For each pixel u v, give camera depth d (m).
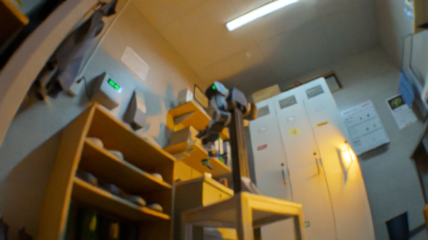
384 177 1.613
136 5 2.091
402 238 1.022
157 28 2.345
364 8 1.980
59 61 0.775
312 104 1.982
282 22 2.287
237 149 1.182
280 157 1.890
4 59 0.555
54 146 0.951
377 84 2.131
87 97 1.267
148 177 1.088
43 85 0.825
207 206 0.884
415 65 1.539
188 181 1.278
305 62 2.733
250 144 2.769
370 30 2.212
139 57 1.907
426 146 1.132
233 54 2.664
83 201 0.939
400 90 1.768
